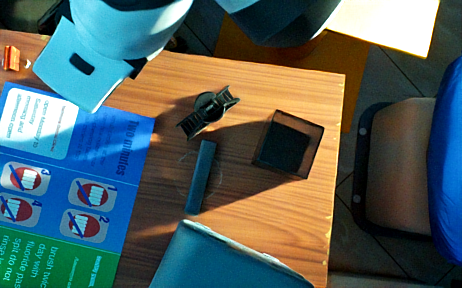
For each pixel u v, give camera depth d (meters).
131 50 0.421
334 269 1.567
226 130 0.834
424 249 1.592
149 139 0.820
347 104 1.608
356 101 1.613
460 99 1.124
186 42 1.562
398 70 1.645
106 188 0.811
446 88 1.138
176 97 0.834
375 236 1.586
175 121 0.830
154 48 0.435
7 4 1.579
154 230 0.810
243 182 0.828
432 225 1.128
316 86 0.852
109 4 0.326
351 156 1.606
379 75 1.639
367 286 1.411
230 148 0.832
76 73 0.450
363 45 1.632
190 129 0.825
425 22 1.003
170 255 0.609
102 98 0.457
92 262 0.796
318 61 1.616
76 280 0.790
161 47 0.446
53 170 0.808
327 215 0.832
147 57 0.455
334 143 0.844
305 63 1.612
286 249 0.821
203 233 0.616
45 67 0.448
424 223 1.310
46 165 0.808
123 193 0.812
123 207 0.809
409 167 1.321
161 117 0.829
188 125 0.826
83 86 0.453
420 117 1.332
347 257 1.573
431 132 1.146
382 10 0.999
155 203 0.814
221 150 0.830
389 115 1.447
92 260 0.797
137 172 0.816
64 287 0.787
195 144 0.828
